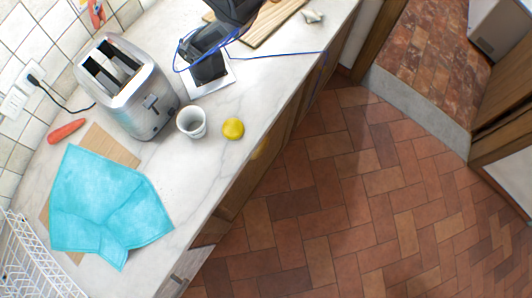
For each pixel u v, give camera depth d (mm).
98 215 631
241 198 1162
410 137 1675
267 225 1516
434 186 1587
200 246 1035
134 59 543
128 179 660
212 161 681
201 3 829
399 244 1489
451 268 1432
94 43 562
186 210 647
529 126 986
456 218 1526
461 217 1527
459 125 1715
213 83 730
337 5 838
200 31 572
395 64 1832
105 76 613
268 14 795
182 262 830
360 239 1498
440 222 1521
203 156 684
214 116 713
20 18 391
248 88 737
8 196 606
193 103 723
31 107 585
